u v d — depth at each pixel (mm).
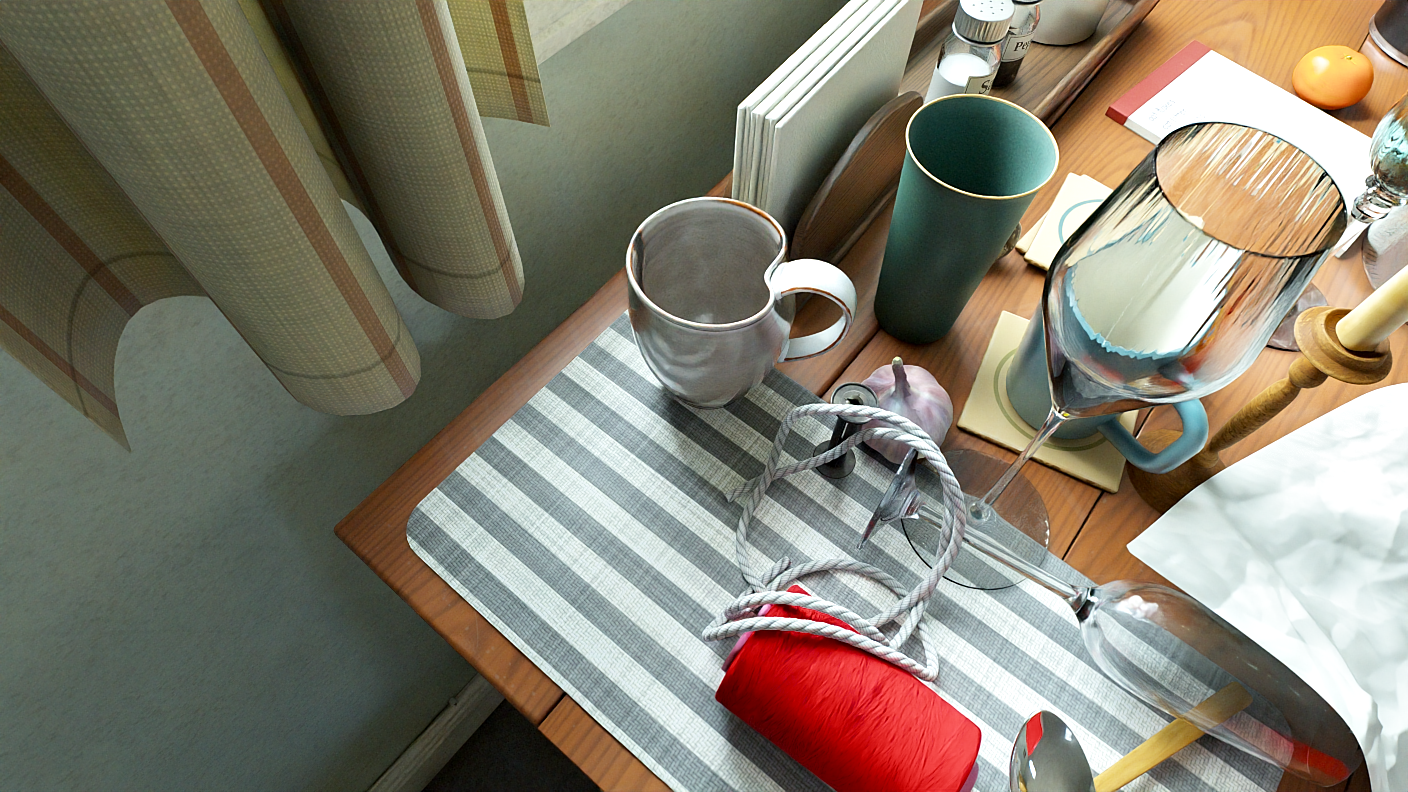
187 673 529
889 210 552
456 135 220
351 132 223
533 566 418
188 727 565
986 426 460
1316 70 596
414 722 910
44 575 394
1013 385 456
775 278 390
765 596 347
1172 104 602
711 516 434
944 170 442
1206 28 665
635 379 477
